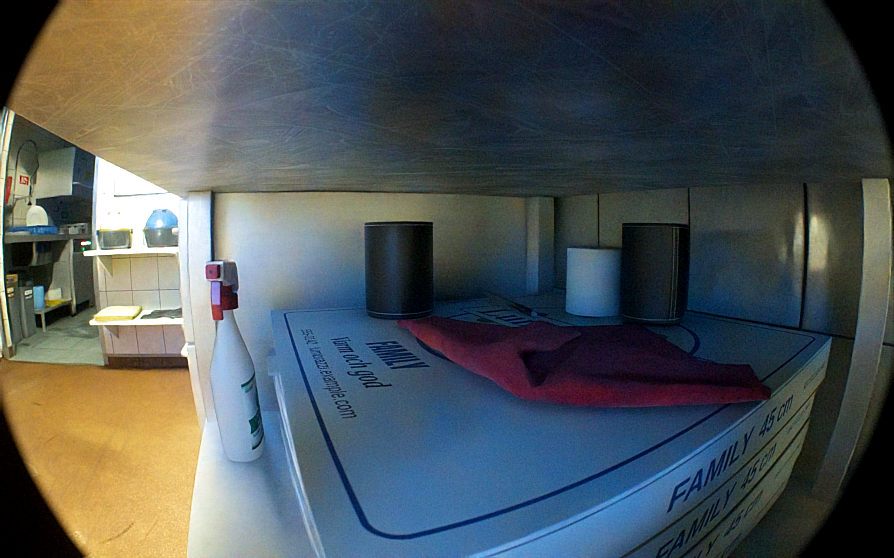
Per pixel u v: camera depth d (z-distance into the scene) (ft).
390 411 0.742
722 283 1.611
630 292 1.421
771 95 0.452
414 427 0.677
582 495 0.449
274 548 1.004
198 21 0.319
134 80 0.418
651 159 1.126
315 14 0.356
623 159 1.167
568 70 0.517
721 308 1.614
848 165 0.715
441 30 0.414
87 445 3.448
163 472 3.484
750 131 0.667
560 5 0.341
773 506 0.932
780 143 0.701
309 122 0.788
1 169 4.897
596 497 0.440
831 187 1.049
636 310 1.396
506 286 2.694
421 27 0.406
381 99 0.669
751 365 0.831
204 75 0.467
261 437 1.643
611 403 0.696
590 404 0.710
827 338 0.914
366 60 0.495
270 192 2.076
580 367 0.814
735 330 1.190
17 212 8.201
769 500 0.890
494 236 2.635
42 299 8.054
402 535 0.387
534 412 0.728
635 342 1.142
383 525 0.404
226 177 1.449
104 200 6.320
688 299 1.798
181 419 4.925
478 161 1.323
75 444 3.348
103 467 3.139
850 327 0.972
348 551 0.351
